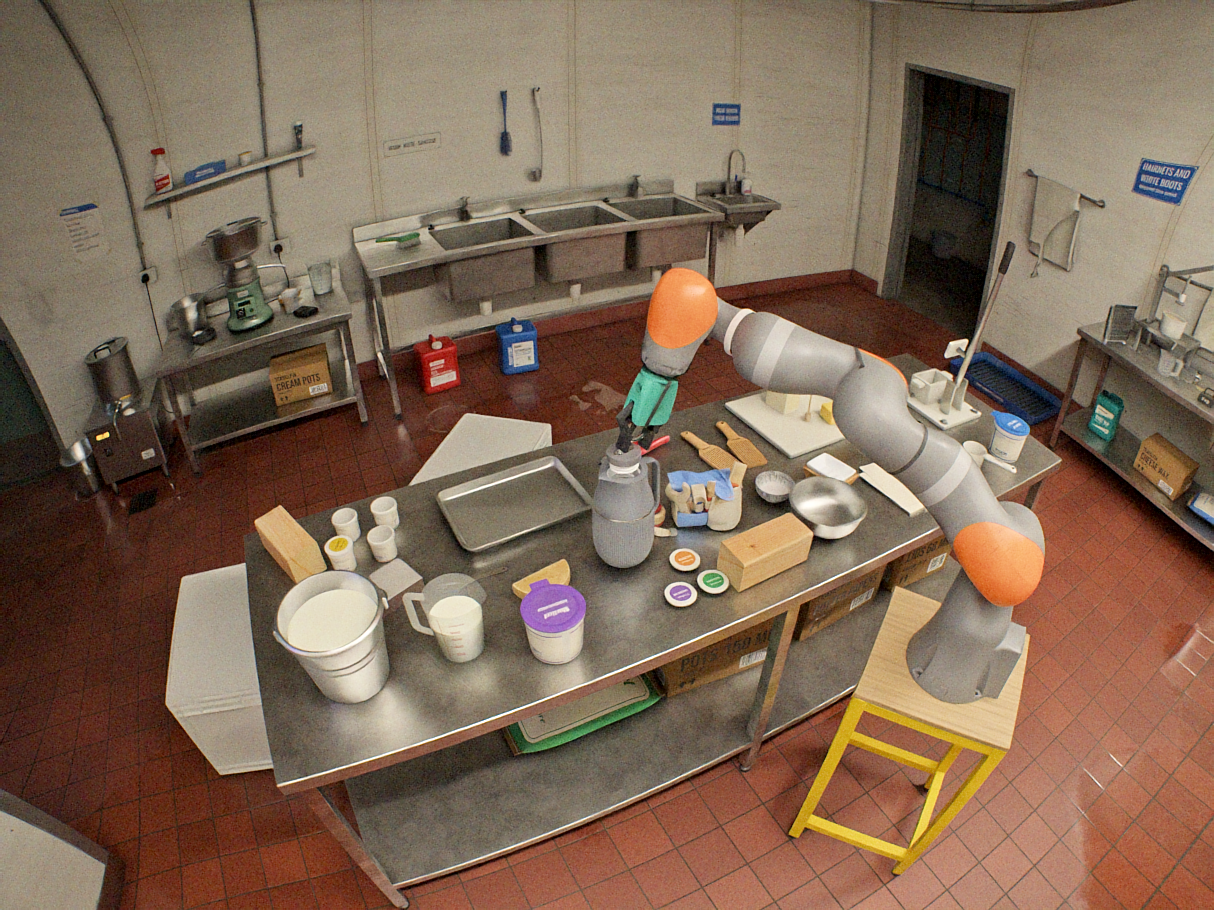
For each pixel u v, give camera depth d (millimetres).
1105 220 3130
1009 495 1848
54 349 2881
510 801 1768
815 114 4476
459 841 1656
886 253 5088
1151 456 2943
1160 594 2559
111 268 2858
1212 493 2929
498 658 1369
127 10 2290
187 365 2911
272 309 3280
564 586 1378
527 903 1688
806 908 1654
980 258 6227
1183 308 2832
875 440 1139
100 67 2345
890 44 4101
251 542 1628
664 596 1514
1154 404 3202
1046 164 3378
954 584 1352
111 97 2418
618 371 4155
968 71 3597
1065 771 1905
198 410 3479
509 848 1650
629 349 4397
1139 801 1750
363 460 3409
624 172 4138
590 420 3708
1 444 3070
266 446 3521
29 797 1725
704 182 4421
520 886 1733
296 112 2976
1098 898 1519
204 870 1612
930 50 3798
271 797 1884
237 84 2696
